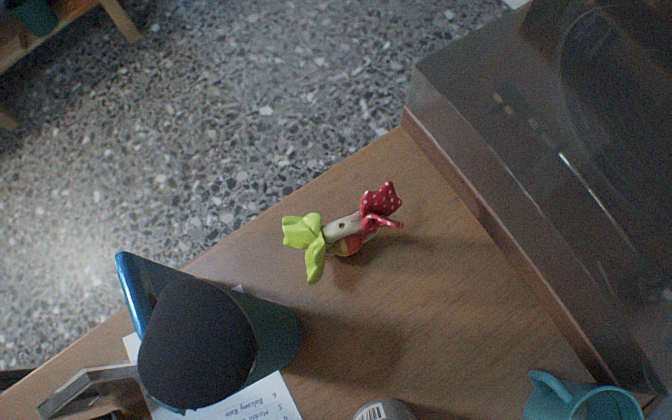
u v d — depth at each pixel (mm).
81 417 352
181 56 1507
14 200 1332
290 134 1389
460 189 383
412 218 416
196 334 182
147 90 1462
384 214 360
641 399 351
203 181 1342
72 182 1350
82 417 352
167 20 1573
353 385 367
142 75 1486
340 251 365
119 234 1287
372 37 1515
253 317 204
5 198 1335
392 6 1567
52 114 1446
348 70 1467
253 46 1511
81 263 1256
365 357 375
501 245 372
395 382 368
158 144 1388
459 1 1578
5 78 1522
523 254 343
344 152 1366
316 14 1556
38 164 1377
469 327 382
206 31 1544
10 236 1287
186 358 178
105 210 1314
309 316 388
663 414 350
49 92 1482
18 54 1291
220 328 184
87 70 1508
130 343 378
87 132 1413
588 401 346
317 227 338
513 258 364
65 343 1170
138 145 1389
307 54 1493
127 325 384
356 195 425
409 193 425
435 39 1512
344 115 1409
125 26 1441
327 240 342
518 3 1578
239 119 1411
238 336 187
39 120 1440
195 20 1566
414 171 432
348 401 363
